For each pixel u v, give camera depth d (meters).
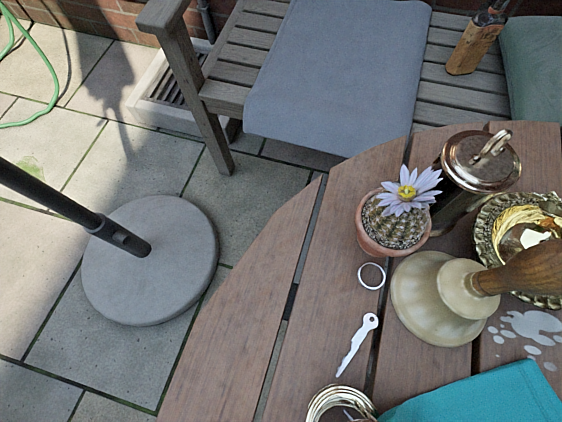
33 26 1.519
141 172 1.165
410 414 0.224
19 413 0.857
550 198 0.265
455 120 0.697
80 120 1.275
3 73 1.393
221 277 0.994
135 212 1.026
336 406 0.202
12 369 0.902
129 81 1.358
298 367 0.247
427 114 0.706
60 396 0.870
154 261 0.933
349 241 0.289
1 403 0.868
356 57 0.780
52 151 1.214
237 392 0.241
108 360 0.903
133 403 0.860
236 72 0.775
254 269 0.280
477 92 0.728
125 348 0.915
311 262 0.281
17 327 0.948
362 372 0.244
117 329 0.937
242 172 1.154
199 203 1.105
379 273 0.276
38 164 1.190
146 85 1.207
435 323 0.238
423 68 0.764
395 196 0.206
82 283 0.950
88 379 0.885
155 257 0.937
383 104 0.700
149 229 0.980
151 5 0.586
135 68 1.390
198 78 0.738
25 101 1.323
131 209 1.036
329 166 1.155
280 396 0.239
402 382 0.241
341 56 0.783
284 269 0.279
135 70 1.385
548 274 0.139
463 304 0.210
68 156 1.202
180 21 0.616
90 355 0.910
